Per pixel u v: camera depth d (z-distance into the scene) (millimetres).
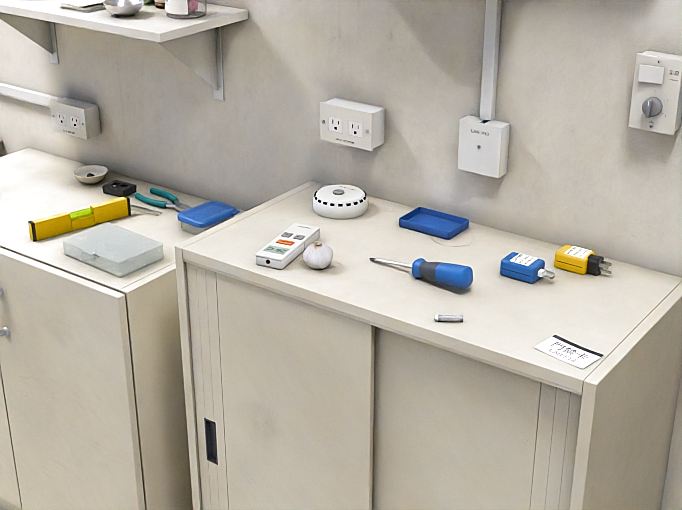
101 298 2014
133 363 2059
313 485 1924
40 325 2166
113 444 2156
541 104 1844
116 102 2484
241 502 2065
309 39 2091
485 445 1678
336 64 2073
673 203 1763
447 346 1625
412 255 1879
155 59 2361
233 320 1900
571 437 1576
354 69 2052
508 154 1916
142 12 2135
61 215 2226
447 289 1759
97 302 2026
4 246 2184
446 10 1891
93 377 2118
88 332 2076
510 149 1910
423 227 1959
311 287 1766
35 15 2162
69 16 2105
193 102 2336
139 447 2141
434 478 1767
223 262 1856
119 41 2409
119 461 2164
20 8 2182
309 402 1856
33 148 2729
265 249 1851
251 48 2186
